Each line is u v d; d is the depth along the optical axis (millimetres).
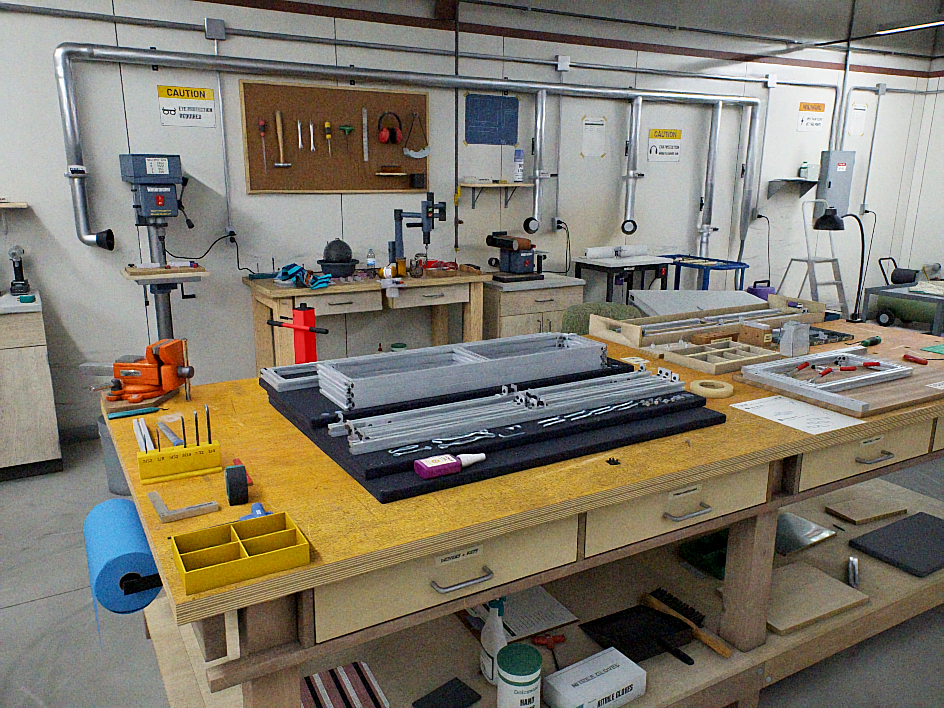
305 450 1814
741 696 2111
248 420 2025
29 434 3781
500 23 5188
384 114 4794
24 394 3732
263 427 1972
